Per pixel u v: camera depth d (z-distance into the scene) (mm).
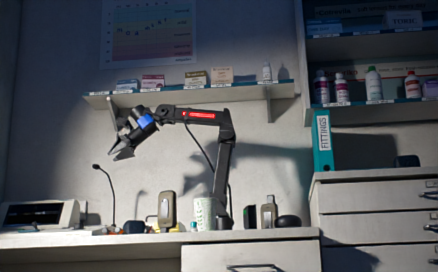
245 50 2493
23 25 2656
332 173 1814
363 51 2338
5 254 1886
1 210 2194
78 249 1798
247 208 1705
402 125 2313
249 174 2319
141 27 2582
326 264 1744
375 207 1781
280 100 2403
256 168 2323
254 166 2327
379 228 1760
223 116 1968
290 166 2311
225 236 1654
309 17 2496
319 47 2290
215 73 2331
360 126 2331
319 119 2066
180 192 2326
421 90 2233
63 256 2008
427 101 2090
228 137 1943
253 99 2404
